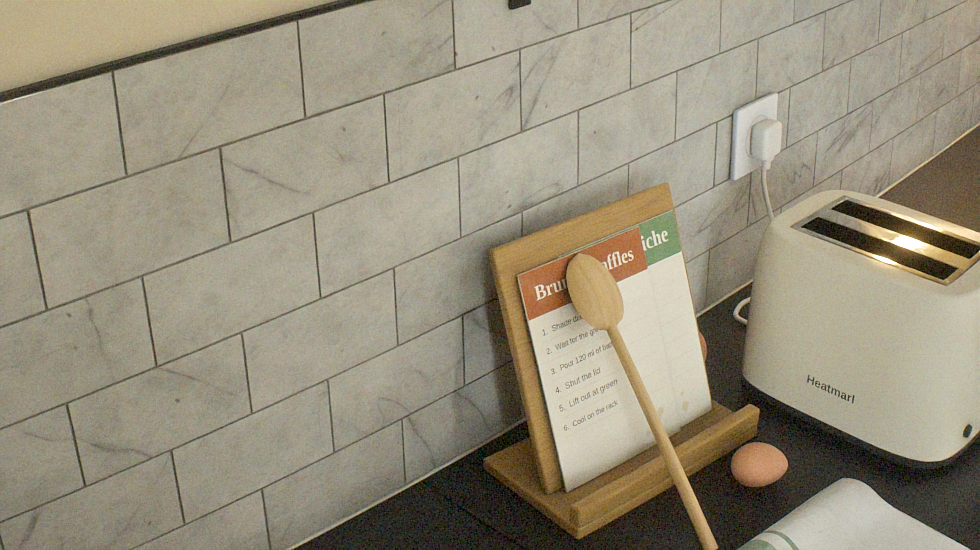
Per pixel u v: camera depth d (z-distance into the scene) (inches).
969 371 38.16
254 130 34.73
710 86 48.85
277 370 37.44
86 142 31.35
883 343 39.67
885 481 39.61
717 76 49.03
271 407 37.64
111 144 31.85
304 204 36.54
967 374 38.15
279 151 35.47
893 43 59.53
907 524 36.88
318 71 35.69
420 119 38.74
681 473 38.21
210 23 33.29
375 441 41.07
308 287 37.42
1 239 30.38
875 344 39.98
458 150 40.17
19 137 30.07
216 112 33.75
